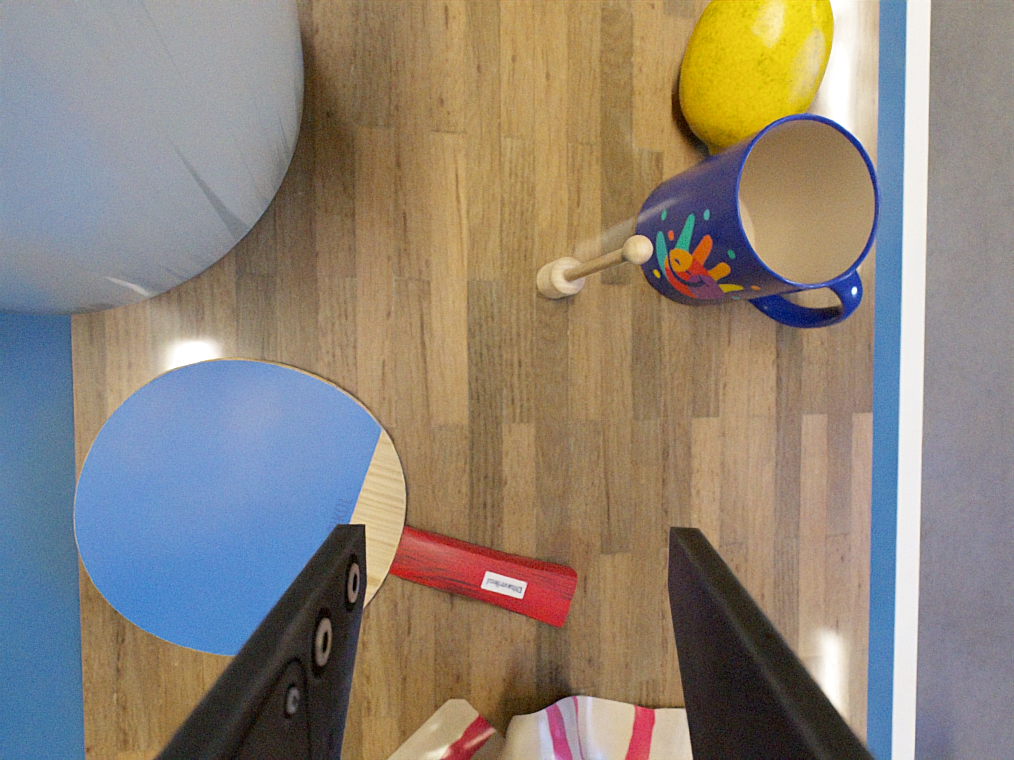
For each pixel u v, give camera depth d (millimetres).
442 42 357
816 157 331
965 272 1417
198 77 177
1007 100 1429
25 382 314
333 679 86
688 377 403
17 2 107
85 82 137
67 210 180
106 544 314
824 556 433
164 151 190
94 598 323
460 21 359
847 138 309
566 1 374
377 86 349
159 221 231
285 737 68
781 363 419
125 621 327
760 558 421
